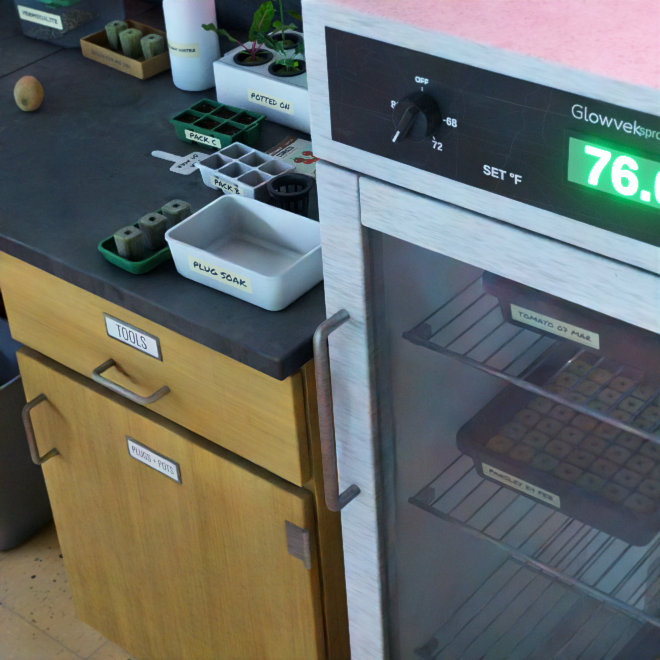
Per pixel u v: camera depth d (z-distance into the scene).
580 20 1.181
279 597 1.805
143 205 1.783
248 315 1.562
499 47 1.149
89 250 1.699
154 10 2.324
